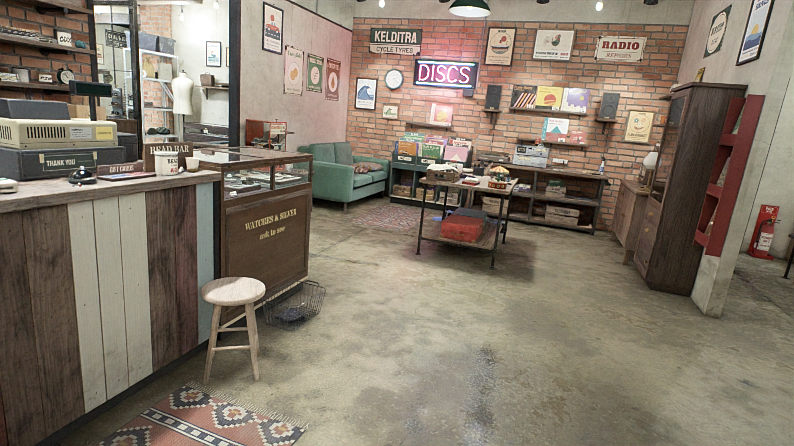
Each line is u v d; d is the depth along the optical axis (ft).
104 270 5.317
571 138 19.248
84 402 5.356
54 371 4.947
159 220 5.974
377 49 21.459
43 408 4.899
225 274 7.444
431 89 20.991
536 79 19.398
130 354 5.885
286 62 16.996
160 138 26.582
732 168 10.256
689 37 16.851
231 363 7.107
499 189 12.445
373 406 6.392
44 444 5.070
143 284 5.897
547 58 19.031
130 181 5.510
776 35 9.772
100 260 5.246
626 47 17.990
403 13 20.729
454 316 9.582
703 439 6.355
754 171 10.099
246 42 14.726
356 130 22.665
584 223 19.264
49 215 4.622
